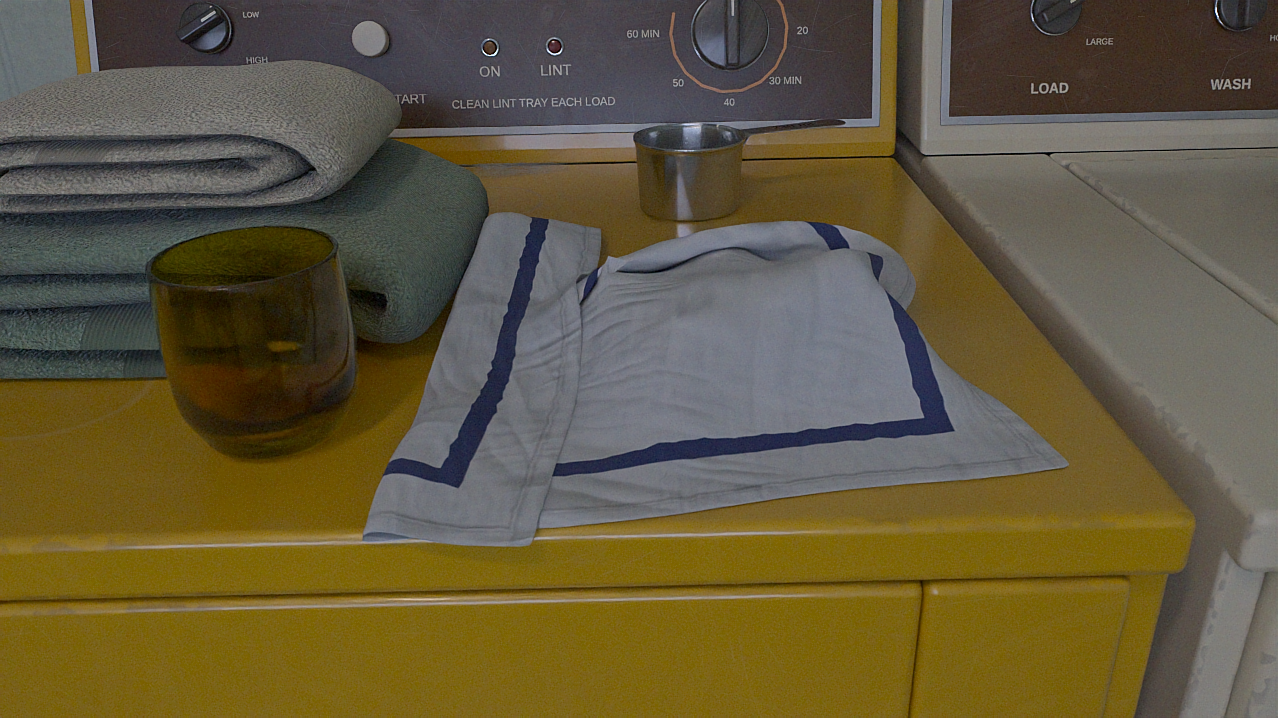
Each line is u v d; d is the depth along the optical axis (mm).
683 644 429
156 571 410
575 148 883
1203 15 864
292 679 435
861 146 885
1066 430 466
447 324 562
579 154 885
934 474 433
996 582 421
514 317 581
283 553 407
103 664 430
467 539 398
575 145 882
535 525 404
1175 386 502
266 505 424
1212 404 485
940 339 555
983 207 756
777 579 416
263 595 422
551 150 883
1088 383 558
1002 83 872
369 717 444
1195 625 453
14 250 505
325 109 560
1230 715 465
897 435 462
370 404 501
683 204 733
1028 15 863
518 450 455
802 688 440
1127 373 518
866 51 867
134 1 858
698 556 410
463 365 532
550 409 488
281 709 442
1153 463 488
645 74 869
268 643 426
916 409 472
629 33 864
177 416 494
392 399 505
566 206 778
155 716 443
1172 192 773
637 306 522
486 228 634
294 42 864
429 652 429
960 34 865
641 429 459
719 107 874
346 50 865
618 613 422
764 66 869
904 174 836
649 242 702
